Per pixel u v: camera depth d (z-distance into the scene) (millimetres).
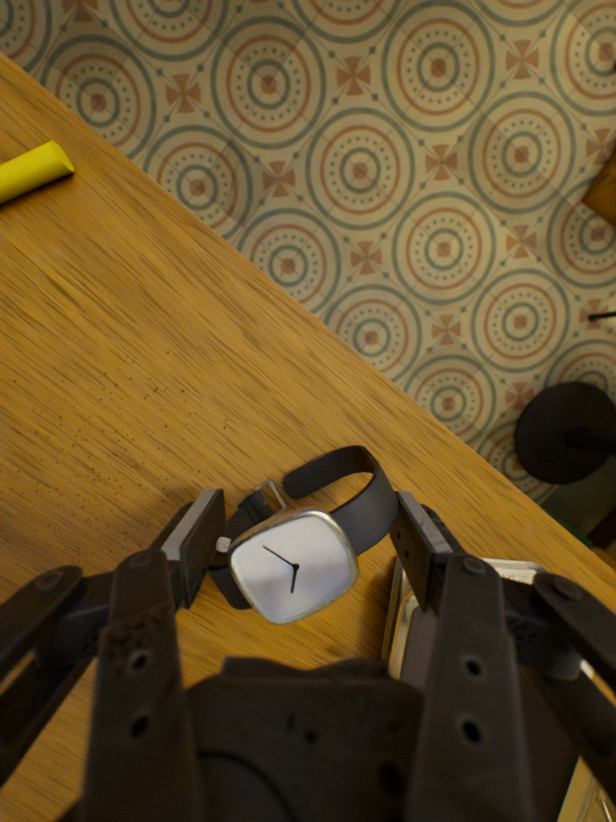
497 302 1012
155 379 143
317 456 151
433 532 86
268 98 899
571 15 879
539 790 116
